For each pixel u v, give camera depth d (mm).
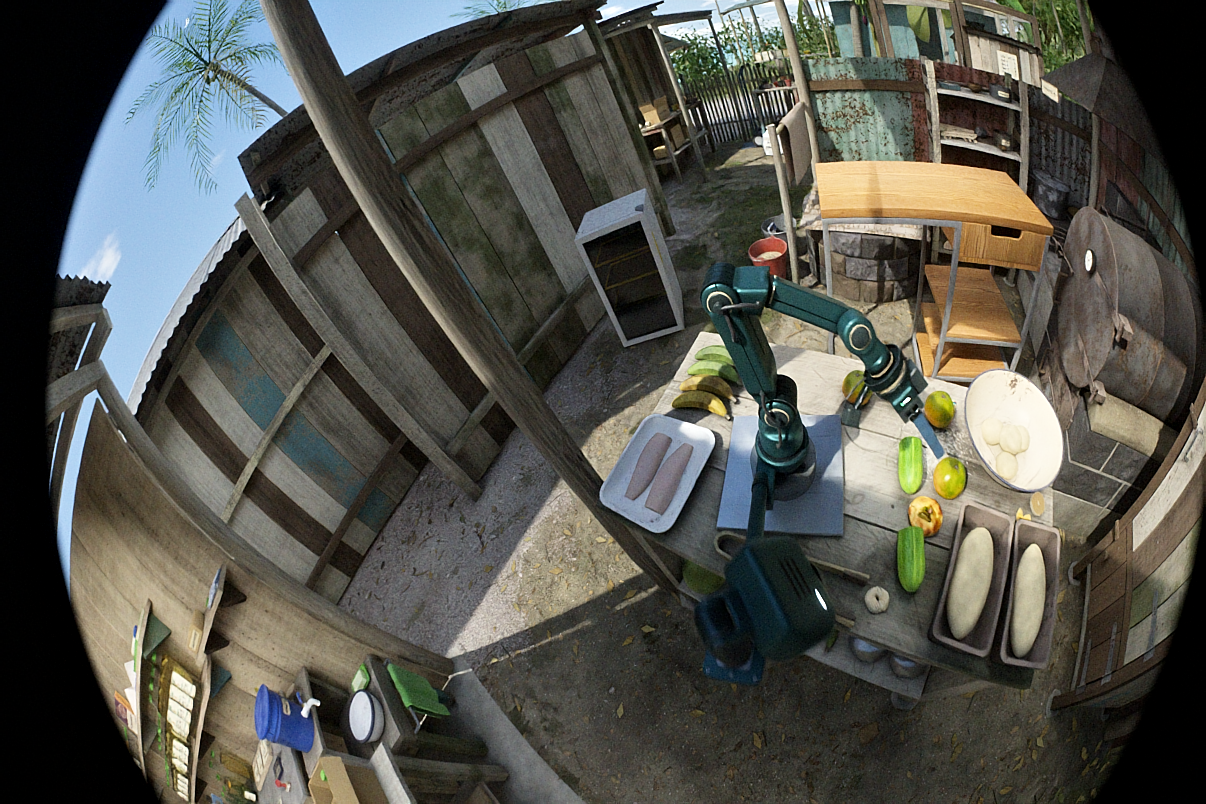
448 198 1901
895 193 988
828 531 633
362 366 1650
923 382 399
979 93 978
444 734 1389
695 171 4790
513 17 1646
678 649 1354
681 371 1094
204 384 1290
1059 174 853
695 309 2694
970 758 513
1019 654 270
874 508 621
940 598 431
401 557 2360
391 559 2400
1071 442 599
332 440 2234
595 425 2374
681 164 5263
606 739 1200
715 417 939
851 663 819
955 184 888
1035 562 319
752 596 225
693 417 970
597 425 2367
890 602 502
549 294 2671
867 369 429
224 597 611
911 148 1764
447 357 2149
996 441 505
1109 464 413
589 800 1034
